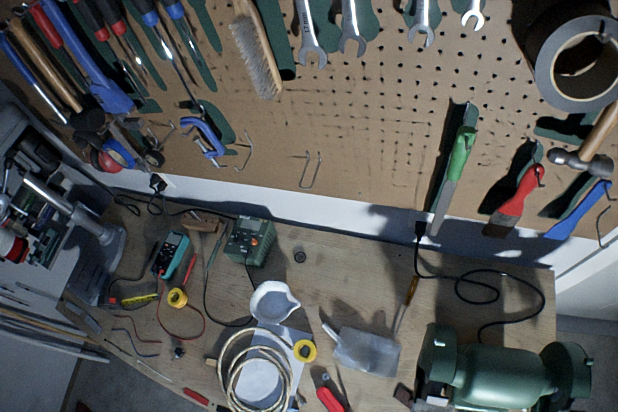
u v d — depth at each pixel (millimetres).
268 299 819
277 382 701
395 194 617
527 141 381
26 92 650
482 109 366
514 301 687
